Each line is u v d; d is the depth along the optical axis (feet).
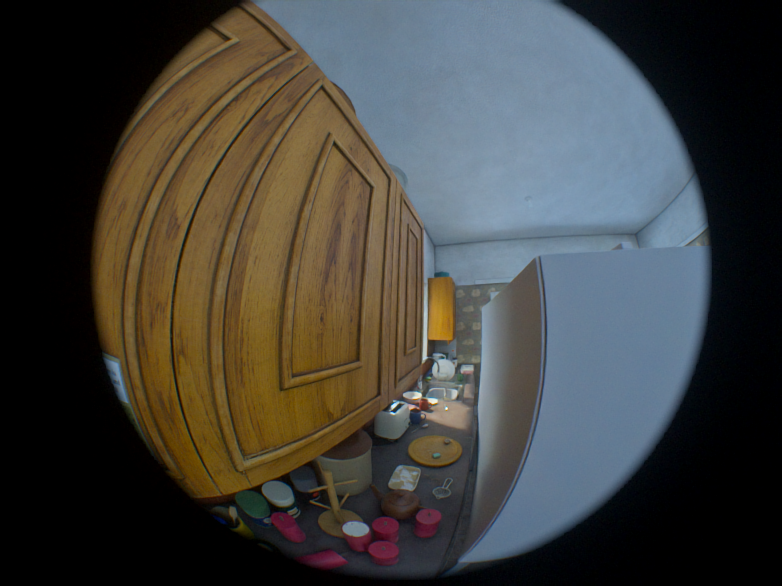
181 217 0.345
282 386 0.713
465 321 9.231
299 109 0.815
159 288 0.260
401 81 2.493
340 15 0.899
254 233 0.688
